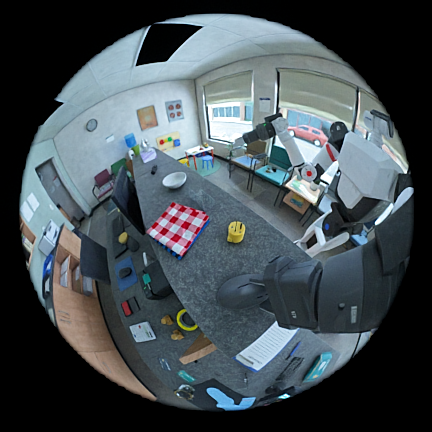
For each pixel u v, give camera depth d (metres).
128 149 2.132
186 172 0.560
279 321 0.097
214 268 0.246
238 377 0.134
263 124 0.406
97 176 1.803
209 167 2.860
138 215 0.600
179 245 0.277
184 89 1.917
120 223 0.754
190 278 0.231
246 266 0.243
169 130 2.549
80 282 0.604
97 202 2.154
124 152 2.100
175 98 1.993
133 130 1.922
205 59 0.811
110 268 0.515
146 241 0.668
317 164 0.365
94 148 1.433
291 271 0.109
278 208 1.769
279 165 1.727
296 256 0.241
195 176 0.523
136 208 0.592
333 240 0.341
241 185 2.242
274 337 0.272
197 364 0.202
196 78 1.743
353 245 1.044
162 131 2.446
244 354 0.234
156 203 0.413
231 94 1.618
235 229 0.252
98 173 1.802
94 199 2.044
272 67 0.671
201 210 0.371
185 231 0.310
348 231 0.291
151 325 0.328
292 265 0.126
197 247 0.285
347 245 1.088
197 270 0.244
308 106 0.834
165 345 0.262
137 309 0.373
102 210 2.105
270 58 0.532
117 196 0.397
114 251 0.589
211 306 0.188
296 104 0.953
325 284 0.055
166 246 0.281
